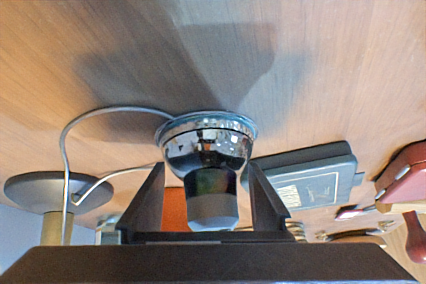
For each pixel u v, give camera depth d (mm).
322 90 153
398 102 169
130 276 72
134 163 212
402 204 322
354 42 124
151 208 130
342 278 71
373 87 154
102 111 149
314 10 108
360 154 232
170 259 79
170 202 252
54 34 108
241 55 126
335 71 140
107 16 104
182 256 80
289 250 83
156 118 163
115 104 149
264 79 141
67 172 204
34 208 224
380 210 335
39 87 133
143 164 215
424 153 212
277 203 112
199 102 153
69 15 102
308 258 79
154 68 128
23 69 123
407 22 117
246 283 69
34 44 112
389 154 237
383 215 451
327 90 153
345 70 140
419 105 174
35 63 120
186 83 139
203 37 115
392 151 232
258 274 73
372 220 479
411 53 133
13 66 121
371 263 77
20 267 75
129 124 166
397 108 175
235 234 100
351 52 130
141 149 194
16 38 109
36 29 106
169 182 251
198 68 131
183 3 101
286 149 212
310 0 105
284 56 128
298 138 199
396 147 226
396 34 122
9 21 102
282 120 176
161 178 159
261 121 175
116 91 140
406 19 116
